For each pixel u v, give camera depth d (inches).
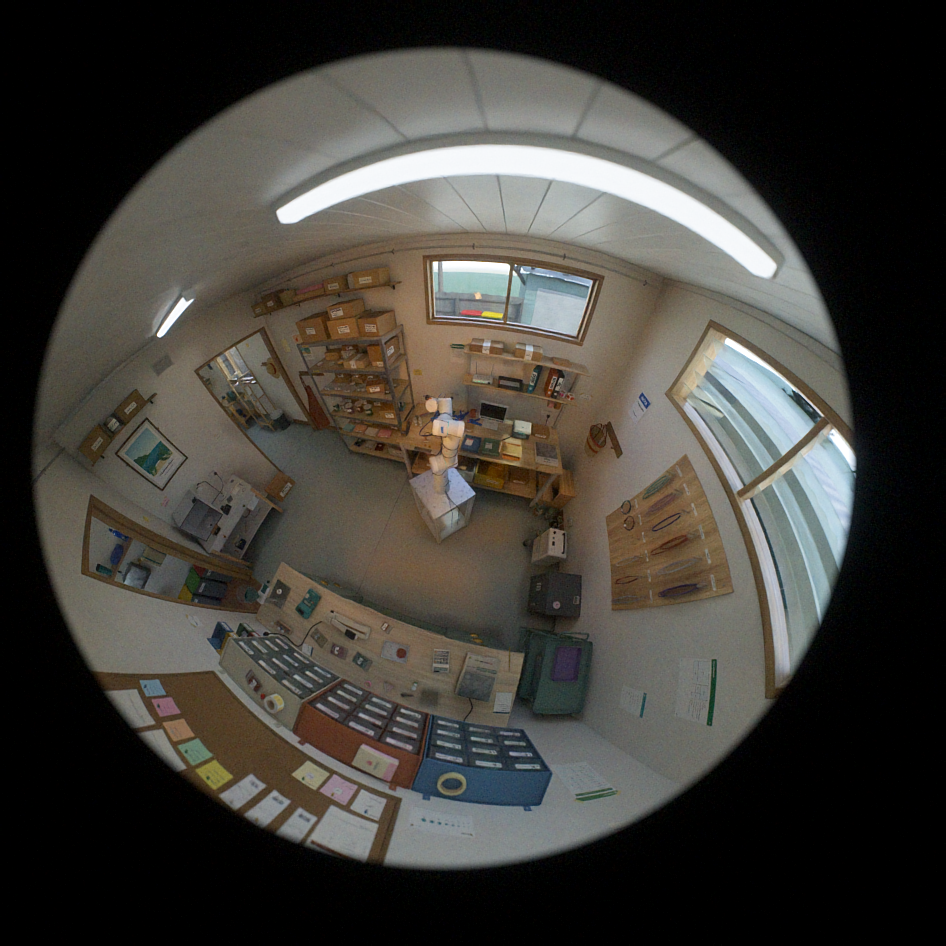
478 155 5.15
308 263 52.00
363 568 82.21
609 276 36.65
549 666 36.45
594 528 61.96
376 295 61.84
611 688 23.79
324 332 63.60
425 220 26.32
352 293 62.26
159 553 37.76
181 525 45.03
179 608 18.15
